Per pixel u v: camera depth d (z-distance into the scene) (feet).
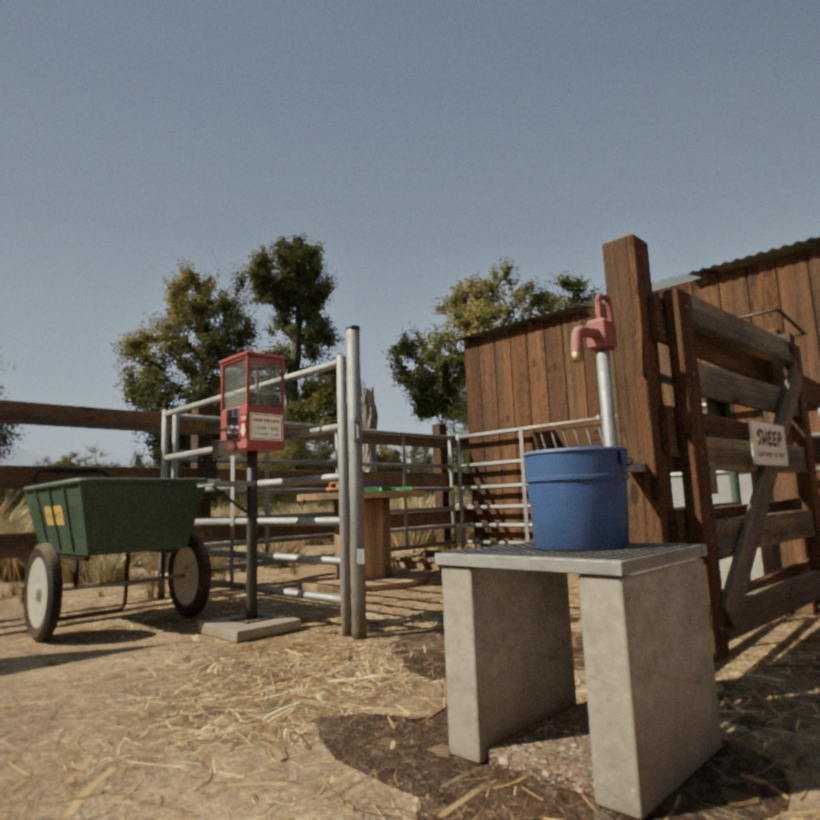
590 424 15.124
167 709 5.437
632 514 5.419
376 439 17.933
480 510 19.355
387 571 13.408
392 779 3.890
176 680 6.357
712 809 3.383
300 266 111.187
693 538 5.336
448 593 4.354
